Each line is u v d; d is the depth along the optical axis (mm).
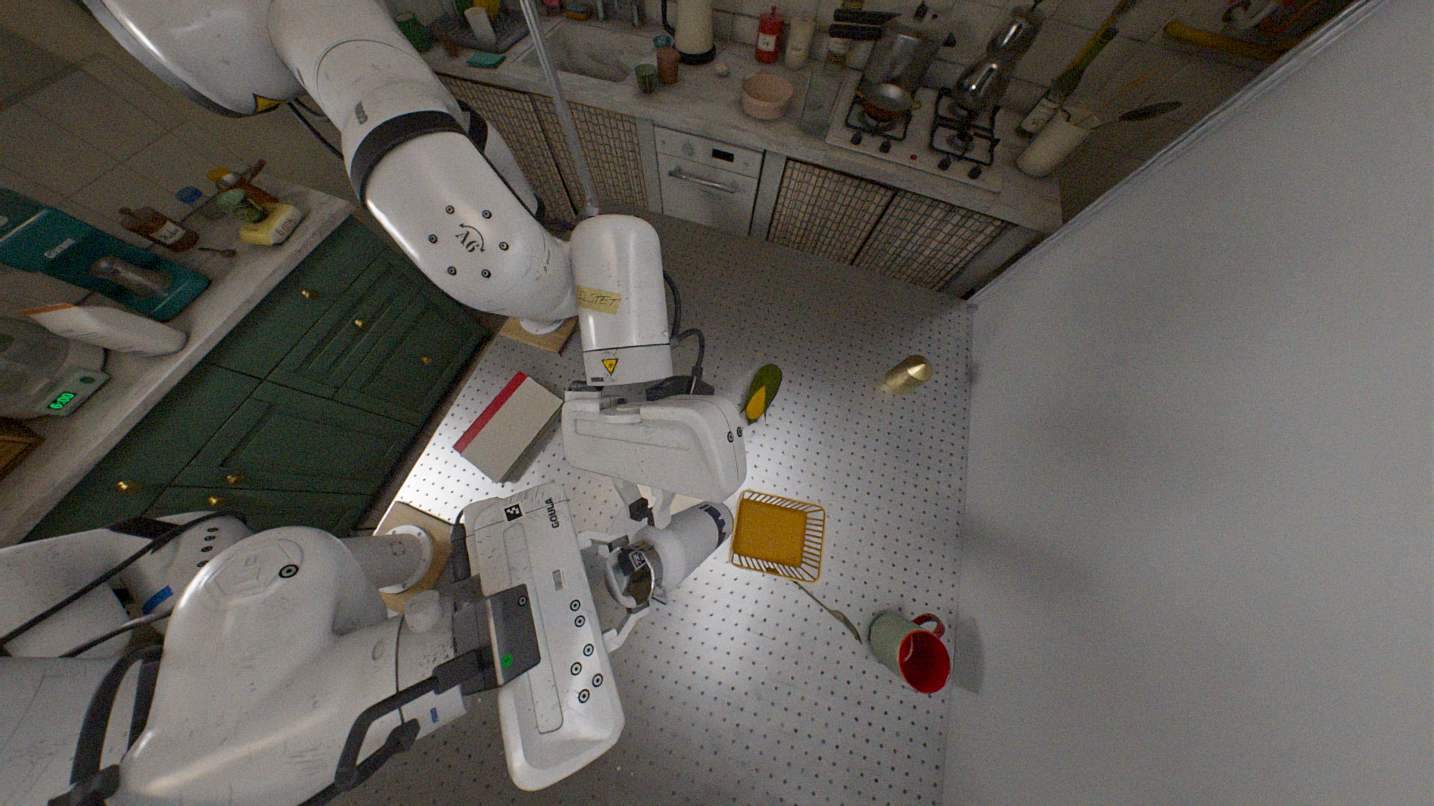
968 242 1160
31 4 642
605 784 507
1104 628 385
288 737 147
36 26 654
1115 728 345
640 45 1308
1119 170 1180
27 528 632
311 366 1035
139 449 752
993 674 496
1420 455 231
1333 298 292
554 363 779
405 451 1542
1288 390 303
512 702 194
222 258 876
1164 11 851
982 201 967
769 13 1119
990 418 679
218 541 363
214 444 876
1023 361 639
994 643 512
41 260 621
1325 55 340
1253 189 370
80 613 266
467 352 1635
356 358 1155
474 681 156
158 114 827
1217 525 322
